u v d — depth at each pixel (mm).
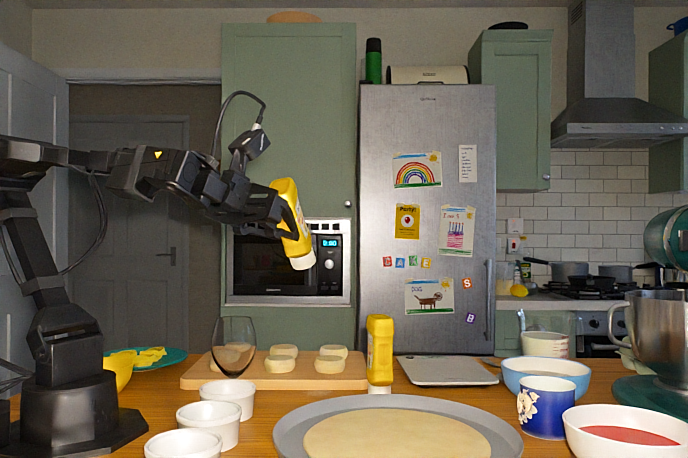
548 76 2674
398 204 2350
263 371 1085
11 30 2870
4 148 779
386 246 2352
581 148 2939
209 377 1038
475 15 3002
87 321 827
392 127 2352
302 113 2448
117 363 1066
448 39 3006
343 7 3012
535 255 2986
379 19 3014
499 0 2910
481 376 1064
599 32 2750
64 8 3046
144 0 2934
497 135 2688
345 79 2436
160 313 4276
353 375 1058
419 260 2349
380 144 2353
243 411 854
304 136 2448
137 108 4274
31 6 3021
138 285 4282
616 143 2765
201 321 4263
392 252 2352
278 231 788
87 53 3050
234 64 2447
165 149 714
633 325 931
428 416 850
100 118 4267
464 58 3004
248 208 769
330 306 2458
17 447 726
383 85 2353
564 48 2992
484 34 2659
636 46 2983
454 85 2346
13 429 792
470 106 2344
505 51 2679
